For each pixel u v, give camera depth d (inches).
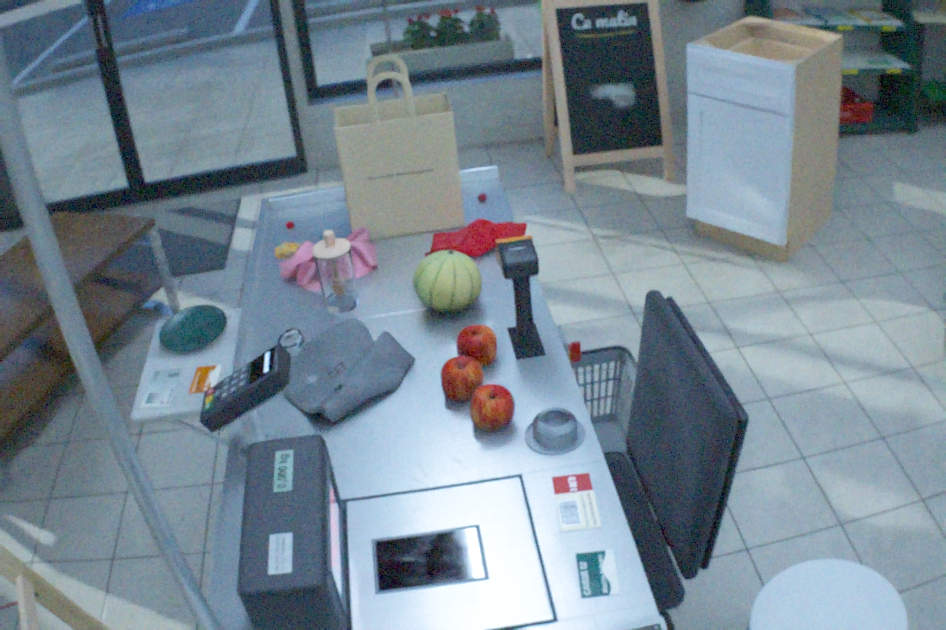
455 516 51.51
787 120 118.02
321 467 47.80
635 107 157.05
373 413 60.49
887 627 50.11
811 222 138.21
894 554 82.40
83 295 135.87
